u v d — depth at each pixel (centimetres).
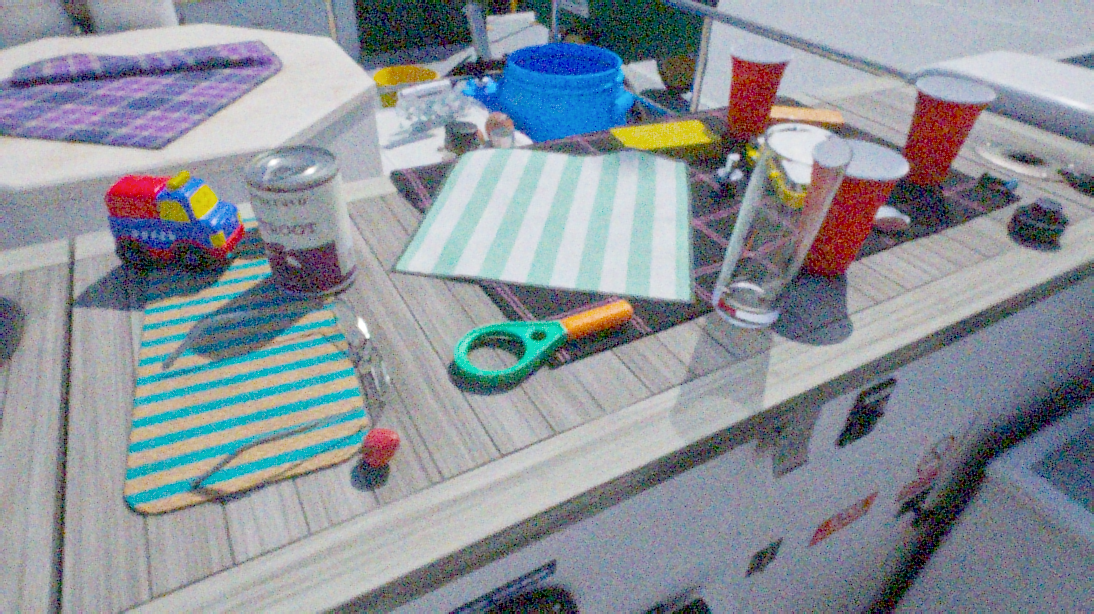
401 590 37.1
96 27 141.3
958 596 101.2
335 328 53.1
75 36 133.8
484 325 52.2
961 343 67.1
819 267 60.6
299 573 36.2
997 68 104.3
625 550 54.5
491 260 61.6
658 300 57.2
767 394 48.6
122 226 56.1
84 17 144.1
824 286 60.4
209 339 51.6
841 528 82.7
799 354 52.4
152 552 37.0
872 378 54.2
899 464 80.1
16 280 57.8
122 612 34.4
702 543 62.1
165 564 36.5
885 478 80.4
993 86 99.7
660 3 280.8
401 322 54.5
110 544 37.4
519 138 170.3
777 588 83.5
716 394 48.5
